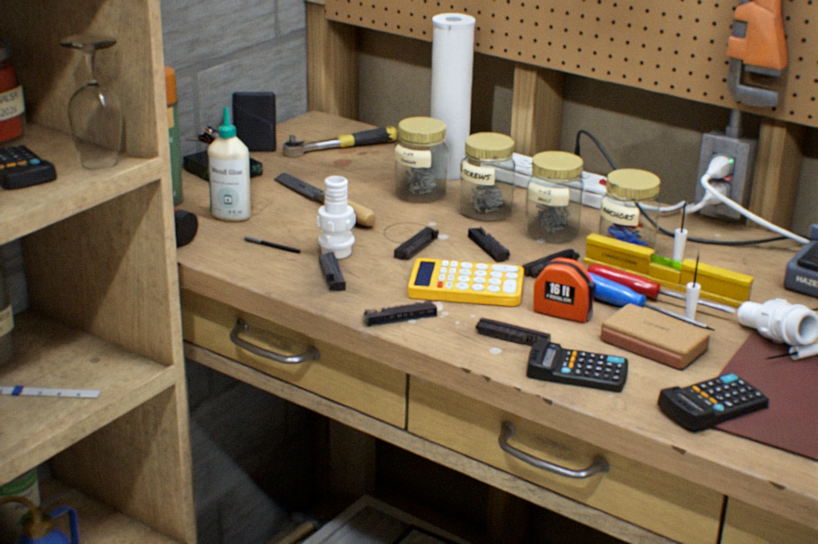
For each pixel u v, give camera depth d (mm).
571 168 1775
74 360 1753
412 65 2279
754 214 1883
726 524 1445
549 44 1938
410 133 1891
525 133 2063
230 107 2140
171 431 1794
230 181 1826
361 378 1701
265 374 1813
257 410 2443
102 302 1778
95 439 1911
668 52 1831
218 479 2400
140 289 1719
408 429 1684
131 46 1557
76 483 1985
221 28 2068
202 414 2306
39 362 1746
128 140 1623
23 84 1705
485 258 1770
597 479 1529
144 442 1841
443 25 1912
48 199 1493
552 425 1460
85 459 1946
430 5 2038
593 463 1511
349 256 1765
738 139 1826
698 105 1989
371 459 2519
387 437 1713
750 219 1890
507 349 1547
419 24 2063
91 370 1731
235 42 2105
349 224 1736
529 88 2028
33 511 1722
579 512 1565
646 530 1517
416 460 2636
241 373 1840
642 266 1717
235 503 2469
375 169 2051
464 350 1543
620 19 1855
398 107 2331
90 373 1724
